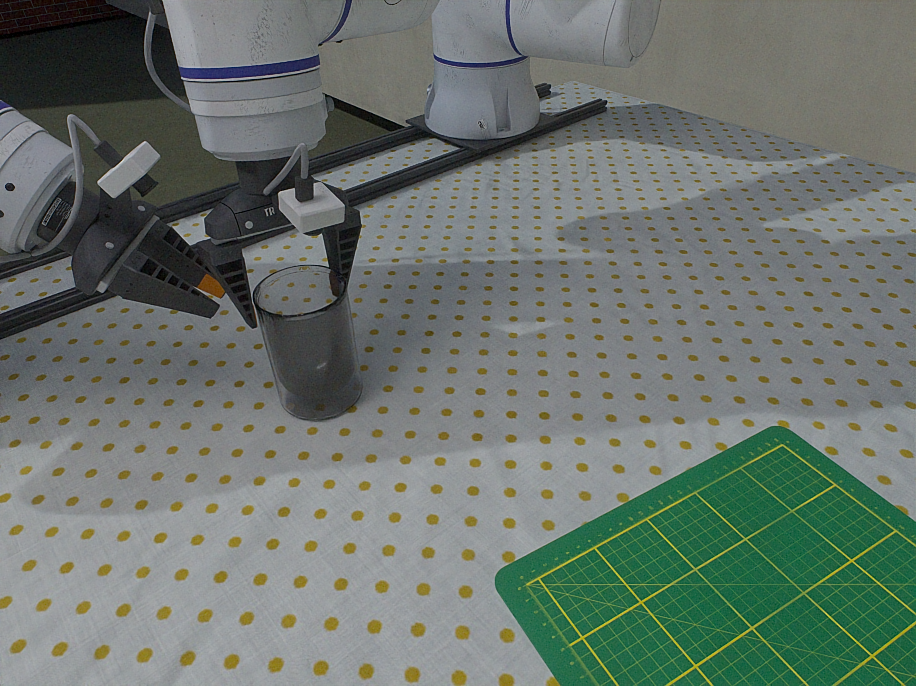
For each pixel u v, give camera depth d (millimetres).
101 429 602
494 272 791
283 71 446
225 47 428
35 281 814
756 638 423
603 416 591
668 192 944
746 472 531
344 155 1061
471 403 611
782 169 992
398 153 1097
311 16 461
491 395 619
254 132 458
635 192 948
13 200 461
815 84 1967
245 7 419
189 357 682
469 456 559
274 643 435
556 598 450
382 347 683
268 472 554
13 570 487
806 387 611
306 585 468
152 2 443
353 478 545
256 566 482
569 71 2653
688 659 414
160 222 558
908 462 537
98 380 658
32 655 435
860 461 539
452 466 551
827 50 1904
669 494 516
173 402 628
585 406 602
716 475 530
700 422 581
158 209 918
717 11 2099
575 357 658
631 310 719
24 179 462
